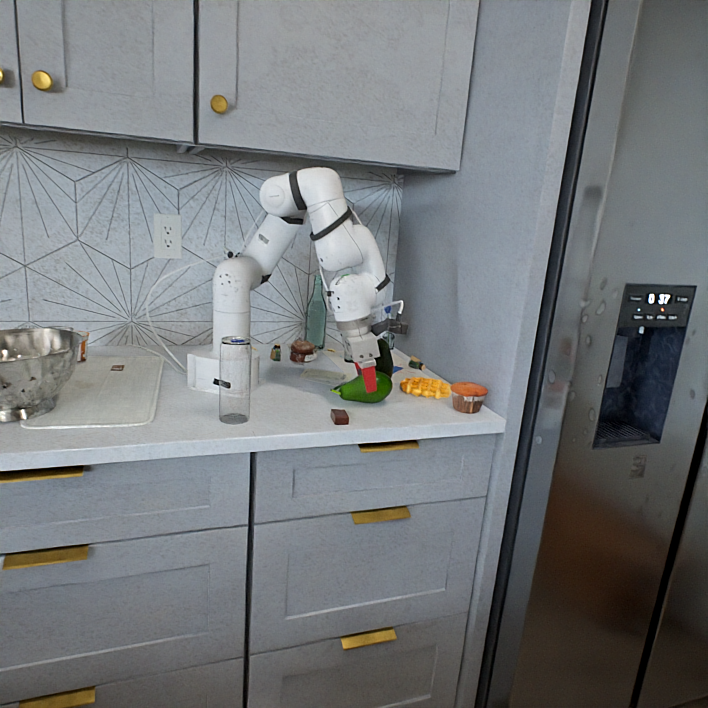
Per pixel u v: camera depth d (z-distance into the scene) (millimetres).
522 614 1227
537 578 1195
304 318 1654
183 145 1175
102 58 1046
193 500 1027
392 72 1231
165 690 1109
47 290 1408
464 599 1316
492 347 1233
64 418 1010
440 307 1449
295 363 1469
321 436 1050
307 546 1130
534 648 1253
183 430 1008
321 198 1084
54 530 950
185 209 1465
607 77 977
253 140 1167
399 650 1291
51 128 1062
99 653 1040
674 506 1282
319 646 1209
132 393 1157
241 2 1098
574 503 1171
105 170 1379
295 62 1160
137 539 1007
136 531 1000
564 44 1001
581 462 1145
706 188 1060
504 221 1184
